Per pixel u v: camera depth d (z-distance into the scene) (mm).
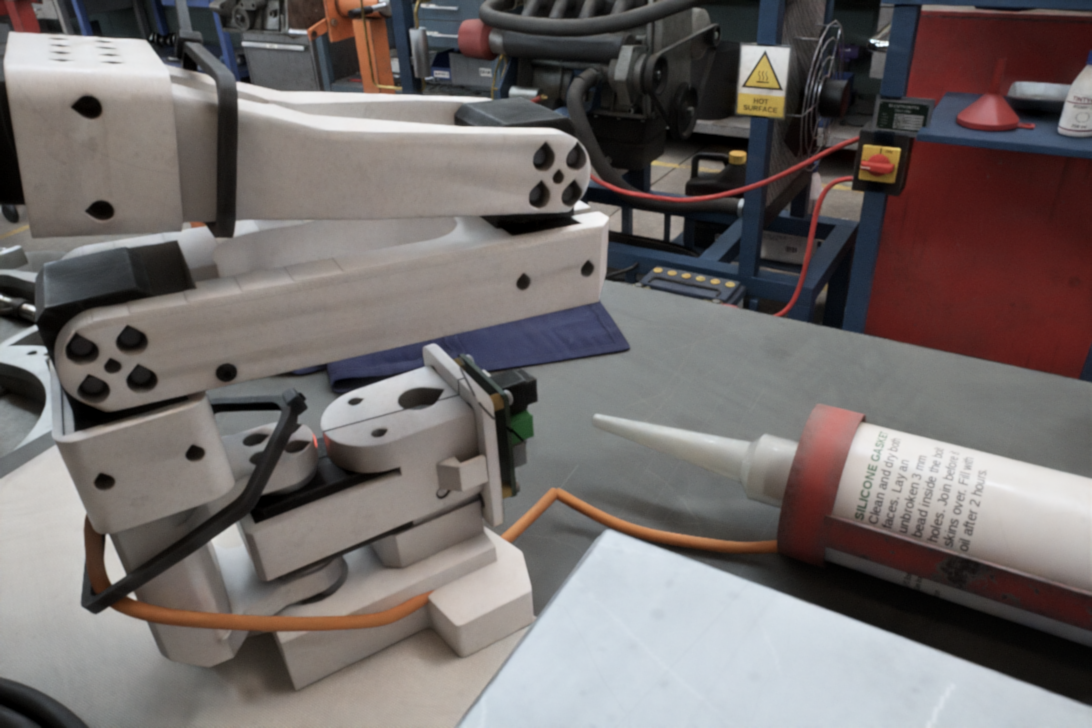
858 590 281
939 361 402
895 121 1503
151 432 192
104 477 198
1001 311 1883
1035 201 1741
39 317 182
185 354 189
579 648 86
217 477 206
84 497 194
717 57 3551
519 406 271
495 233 225
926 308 1969
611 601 91
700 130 3701
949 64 1705
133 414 202
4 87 161
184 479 202
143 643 276
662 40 1931
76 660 271
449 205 204
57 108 155
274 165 183
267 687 259
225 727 247
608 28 1817
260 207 186
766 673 82
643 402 384
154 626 222
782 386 390
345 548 249
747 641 86
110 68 161
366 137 188
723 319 449
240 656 269
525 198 214
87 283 192
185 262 209
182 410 194
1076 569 233
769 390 388
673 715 79
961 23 1660
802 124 1788
